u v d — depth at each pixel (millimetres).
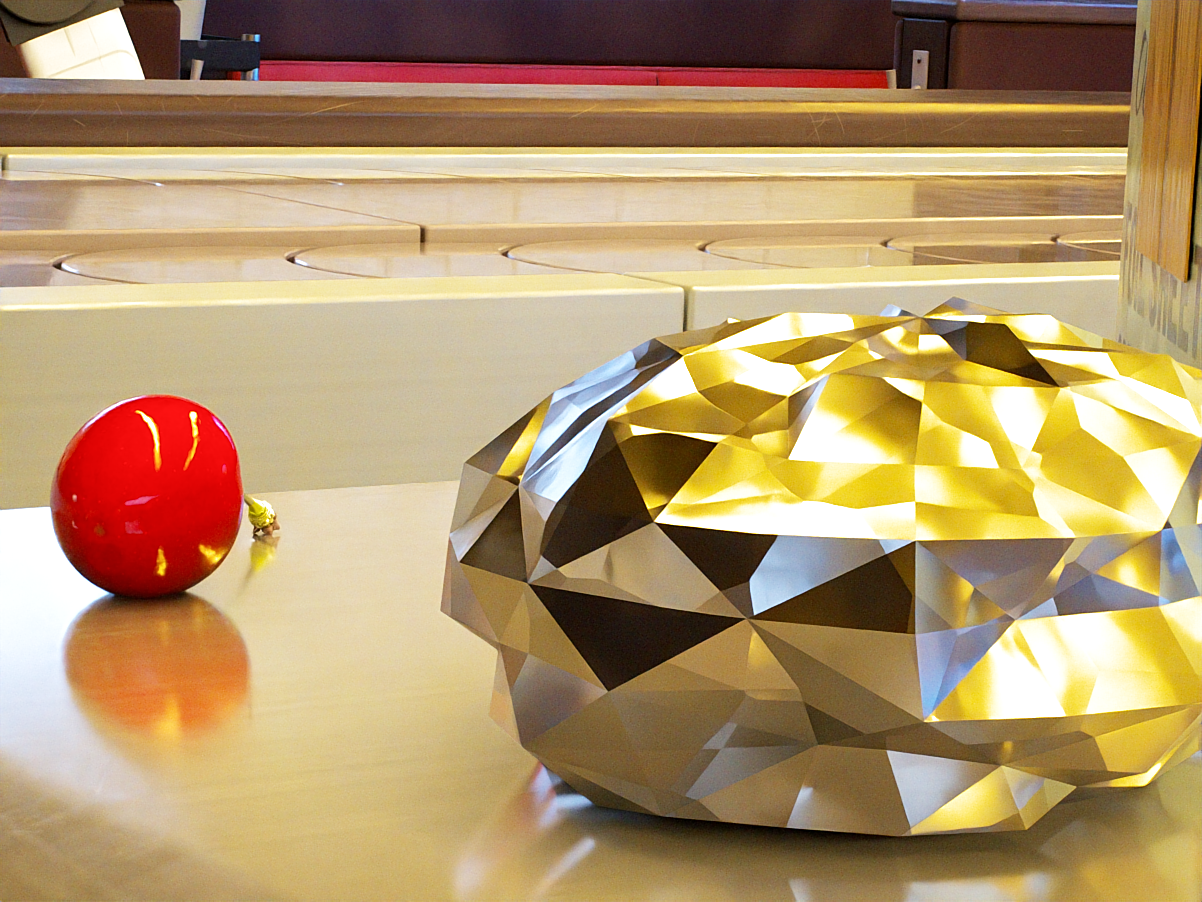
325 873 324
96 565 440
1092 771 337
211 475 443
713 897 322
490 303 730
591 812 351
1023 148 1316
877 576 322
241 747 371
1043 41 3599
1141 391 358
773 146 1274
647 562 327
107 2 1805
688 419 340
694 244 904
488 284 745
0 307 668
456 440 731
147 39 3006
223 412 699
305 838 336
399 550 490
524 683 339
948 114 1318
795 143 1279
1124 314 524
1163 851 345
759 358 355
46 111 1110
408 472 726
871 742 331
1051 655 328
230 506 447
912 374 345
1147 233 494
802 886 327
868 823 336
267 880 321
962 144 1324
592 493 333
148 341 687
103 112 1121
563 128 1221
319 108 1165
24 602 442
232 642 424
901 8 3604
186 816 342
